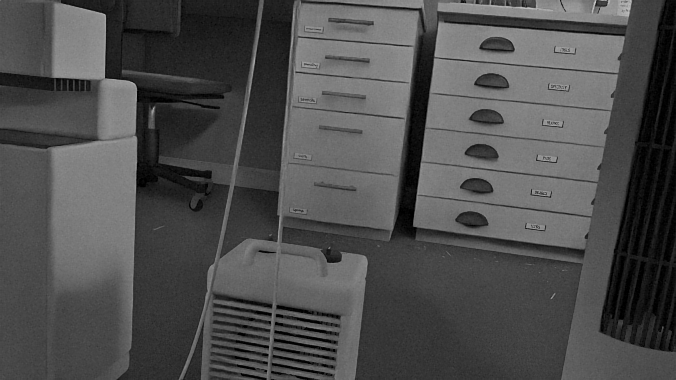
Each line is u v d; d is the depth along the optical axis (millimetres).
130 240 844
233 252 752
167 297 1207
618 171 580
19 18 626
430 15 2228
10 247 678
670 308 560
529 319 1280
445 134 1729
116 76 1727
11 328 698
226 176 2486
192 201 1945
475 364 1039
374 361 1013
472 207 1752
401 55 1661
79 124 744
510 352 1103
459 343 1121
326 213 1785
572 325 653
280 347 691
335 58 1655
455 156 1735
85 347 761
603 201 601
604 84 1623
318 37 1697
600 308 598
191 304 1183
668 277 555
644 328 571
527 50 1646
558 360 1088
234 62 2406
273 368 697
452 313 1272
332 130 1696
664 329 567
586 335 615
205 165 2501
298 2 580
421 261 1641
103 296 789
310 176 1774
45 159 650
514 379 997
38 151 649
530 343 1153
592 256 614
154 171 2014
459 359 1053
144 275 1321
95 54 701
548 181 1697
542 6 2148
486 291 1439
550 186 1698
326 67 1707
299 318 722
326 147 1749
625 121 574
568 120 1657
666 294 586
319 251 689
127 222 828
